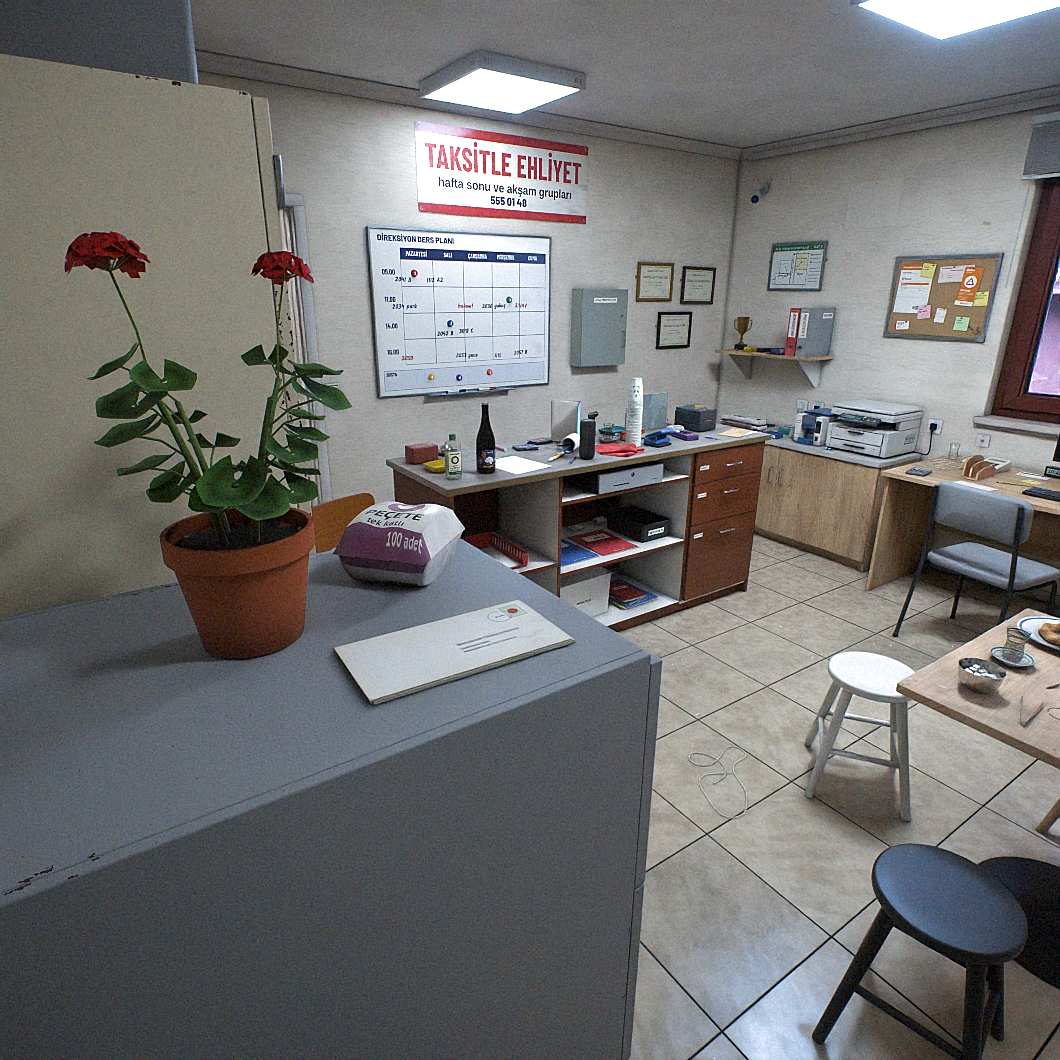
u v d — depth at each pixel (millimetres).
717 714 2837
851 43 2837
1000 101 3601
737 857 2119
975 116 3718
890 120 4050
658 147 4557
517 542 3349
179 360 818
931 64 3090
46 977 433
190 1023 503
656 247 4785
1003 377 3932
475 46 2899
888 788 2418
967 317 3939
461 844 613
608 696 672
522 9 2516
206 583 633
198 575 623
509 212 4071
